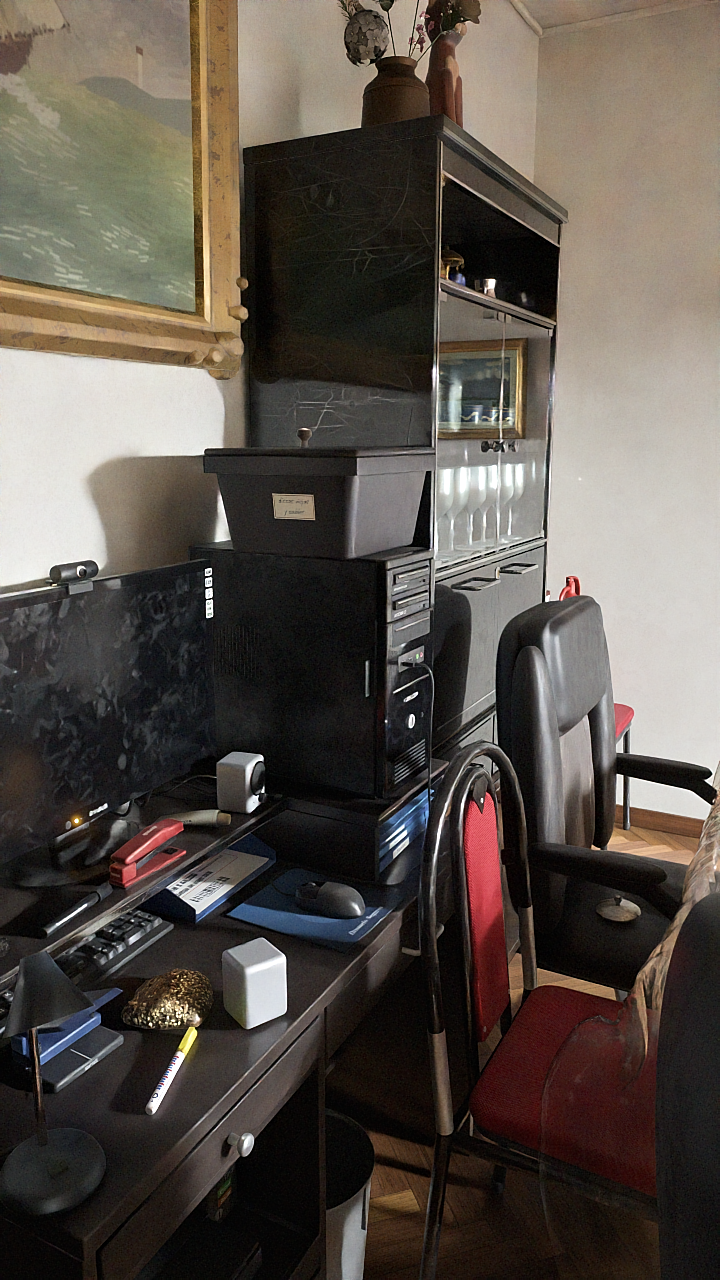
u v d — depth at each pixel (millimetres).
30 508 1408
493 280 2184
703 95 2961
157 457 1652
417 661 1593
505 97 2945
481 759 2106
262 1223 1320
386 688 1502
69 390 1454
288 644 1577
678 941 692
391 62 1780
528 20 3018
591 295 3235
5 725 1165
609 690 2135
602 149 3130
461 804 1402
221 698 1671
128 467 1589
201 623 1502
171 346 1570
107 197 1463
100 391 1513
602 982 1773
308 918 1415
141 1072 1076
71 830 1361
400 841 1646
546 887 1769
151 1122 998
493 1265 1648
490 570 2032
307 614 1547
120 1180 920
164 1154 953
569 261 3248
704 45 2934
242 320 1733
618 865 1654
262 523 1497
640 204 3107
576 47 3109
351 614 1505
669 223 3077
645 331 3175
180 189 1610
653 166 3067
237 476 1489
